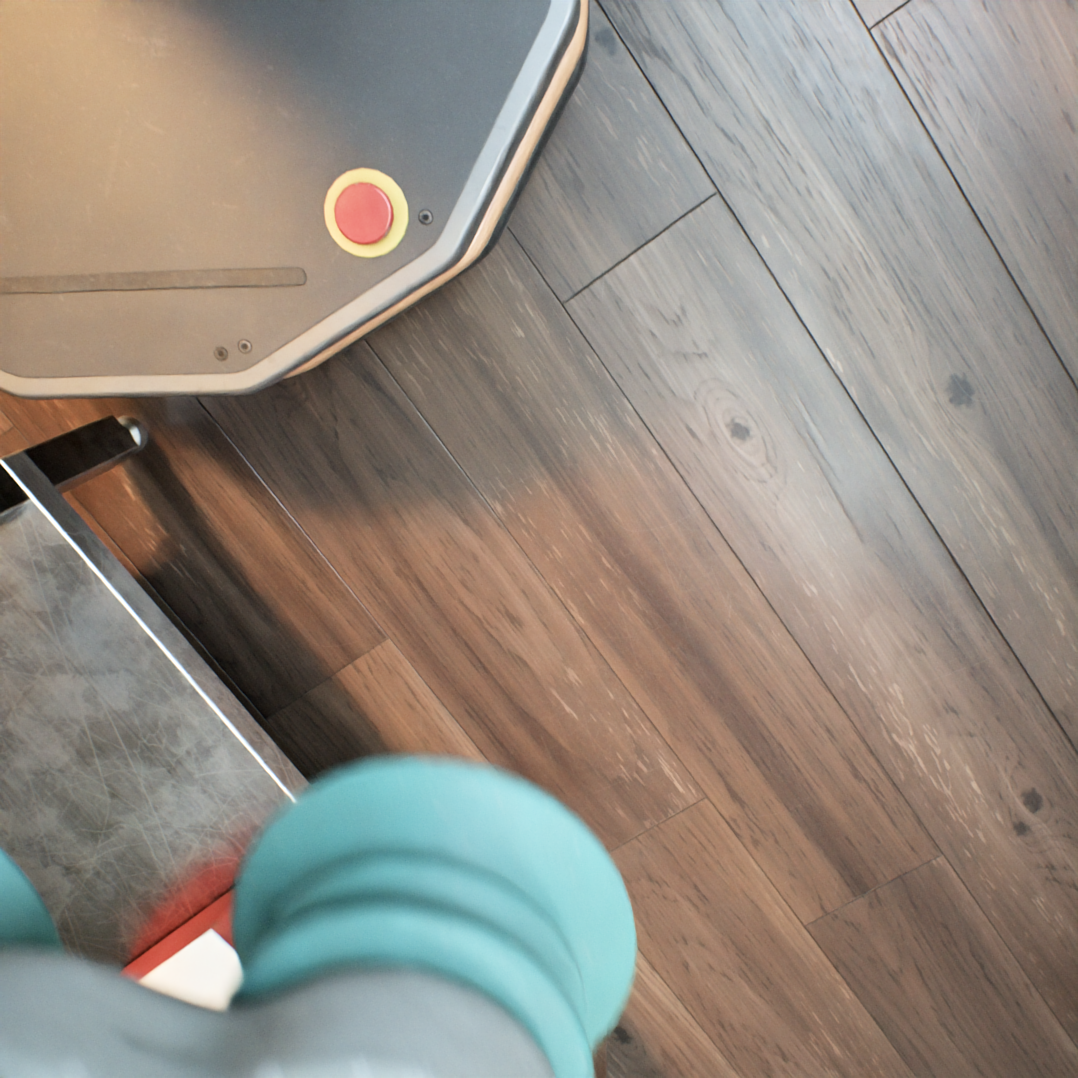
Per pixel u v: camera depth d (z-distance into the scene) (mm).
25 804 771
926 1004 1006
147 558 921
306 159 561
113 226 580
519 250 815
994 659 892
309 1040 58
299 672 945
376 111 551
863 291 806
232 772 750
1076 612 873
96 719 744
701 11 753
